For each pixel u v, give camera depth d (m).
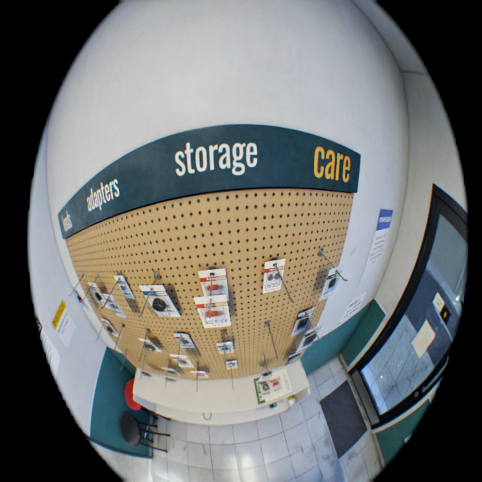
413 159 0.344
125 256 0.313
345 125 0.308
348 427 0.546
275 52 0.208
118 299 0.365
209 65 0.204
